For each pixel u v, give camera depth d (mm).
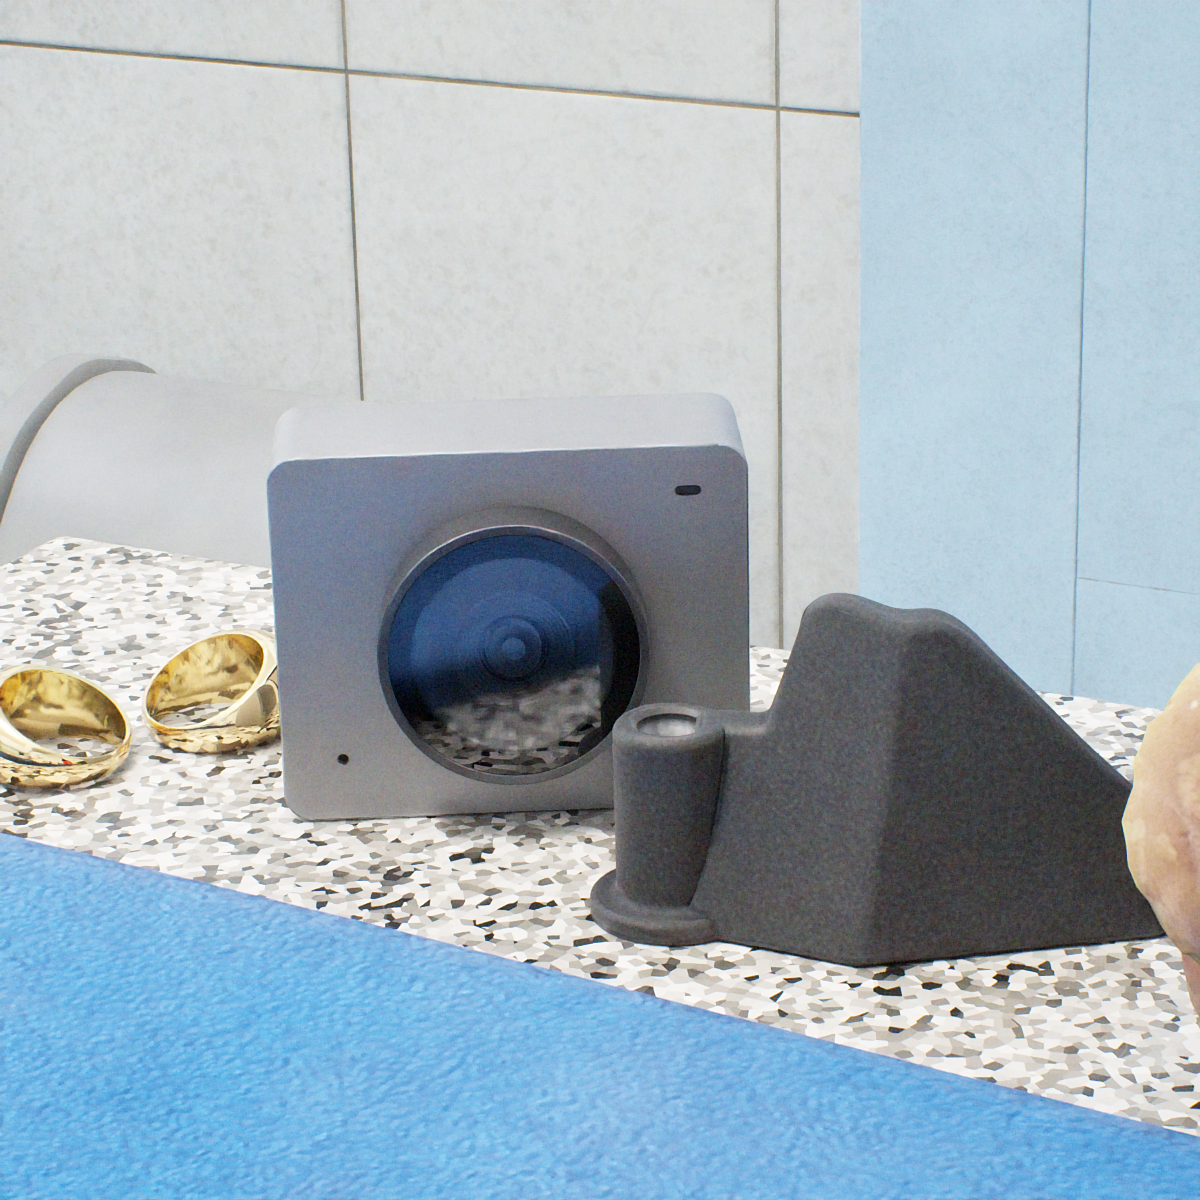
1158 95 1503
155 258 1977
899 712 407
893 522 1626
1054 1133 358
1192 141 1503
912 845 409
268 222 1934
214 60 1919
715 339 1828
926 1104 364
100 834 451
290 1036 384
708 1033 381
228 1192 354
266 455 1736
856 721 409
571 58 1815
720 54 1775
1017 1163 353
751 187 1791
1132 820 364
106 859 427
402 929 423
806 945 412
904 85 1555
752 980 408
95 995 394
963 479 1603
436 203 1880
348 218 1910
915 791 408
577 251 1850
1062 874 412
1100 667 1601
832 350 1799
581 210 1841
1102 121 1518
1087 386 1560
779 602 1862
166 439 1763
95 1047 384
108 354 2014
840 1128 360
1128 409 1555
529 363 1885
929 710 407
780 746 413
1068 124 1526
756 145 1782
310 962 399
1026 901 412
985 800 409
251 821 454
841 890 410
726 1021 383
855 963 409
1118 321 1544
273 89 1906
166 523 1736
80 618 526
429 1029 383
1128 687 1598
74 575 544
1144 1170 351
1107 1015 397
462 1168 357
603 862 439
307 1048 381
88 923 410
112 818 456
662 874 417
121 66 1947
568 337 1869
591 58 1809
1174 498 1558
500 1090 371
